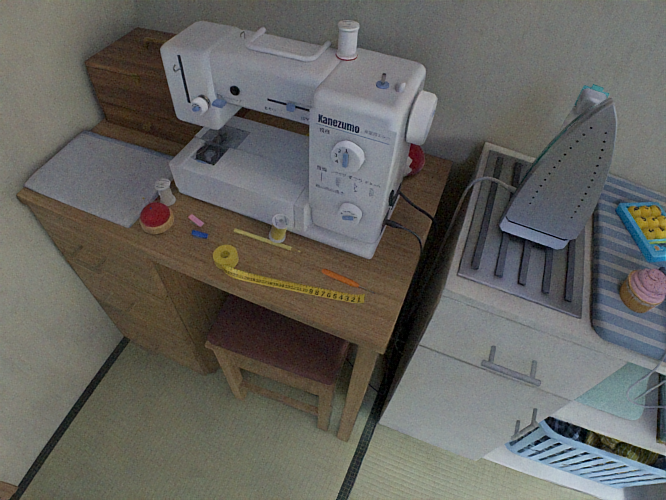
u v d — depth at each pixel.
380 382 1.317
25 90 0.763
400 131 0.541
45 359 1.057
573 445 0.867
